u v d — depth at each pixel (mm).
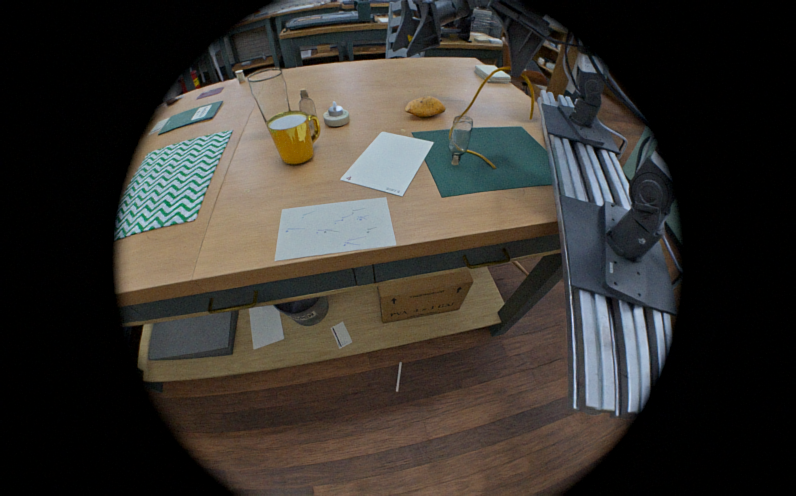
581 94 540
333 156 562
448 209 465
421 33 491
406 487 872
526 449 942
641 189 269
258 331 1066
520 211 465
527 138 630
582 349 280
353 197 481
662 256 350
